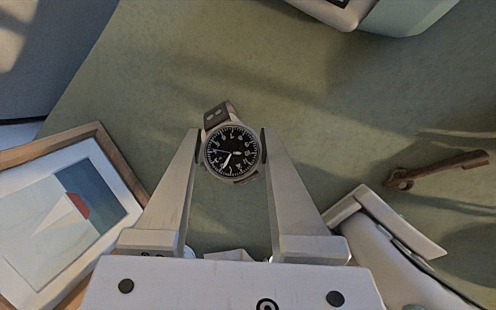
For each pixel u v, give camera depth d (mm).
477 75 223
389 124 239
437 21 214
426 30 215
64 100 286
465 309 167
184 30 238
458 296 173
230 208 302
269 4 220
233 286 103
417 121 236
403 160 249
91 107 283
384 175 257
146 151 292
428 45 218
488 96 227
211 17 230
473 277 285
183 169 166
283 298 99
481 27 215
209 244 327
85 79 272
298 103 245
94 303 103
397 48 219
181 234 139
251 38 231
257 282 104
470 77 223
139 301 102
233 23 229
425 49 219
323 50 225
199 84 254
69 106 287
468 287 290
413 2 189
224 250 327
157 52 249
